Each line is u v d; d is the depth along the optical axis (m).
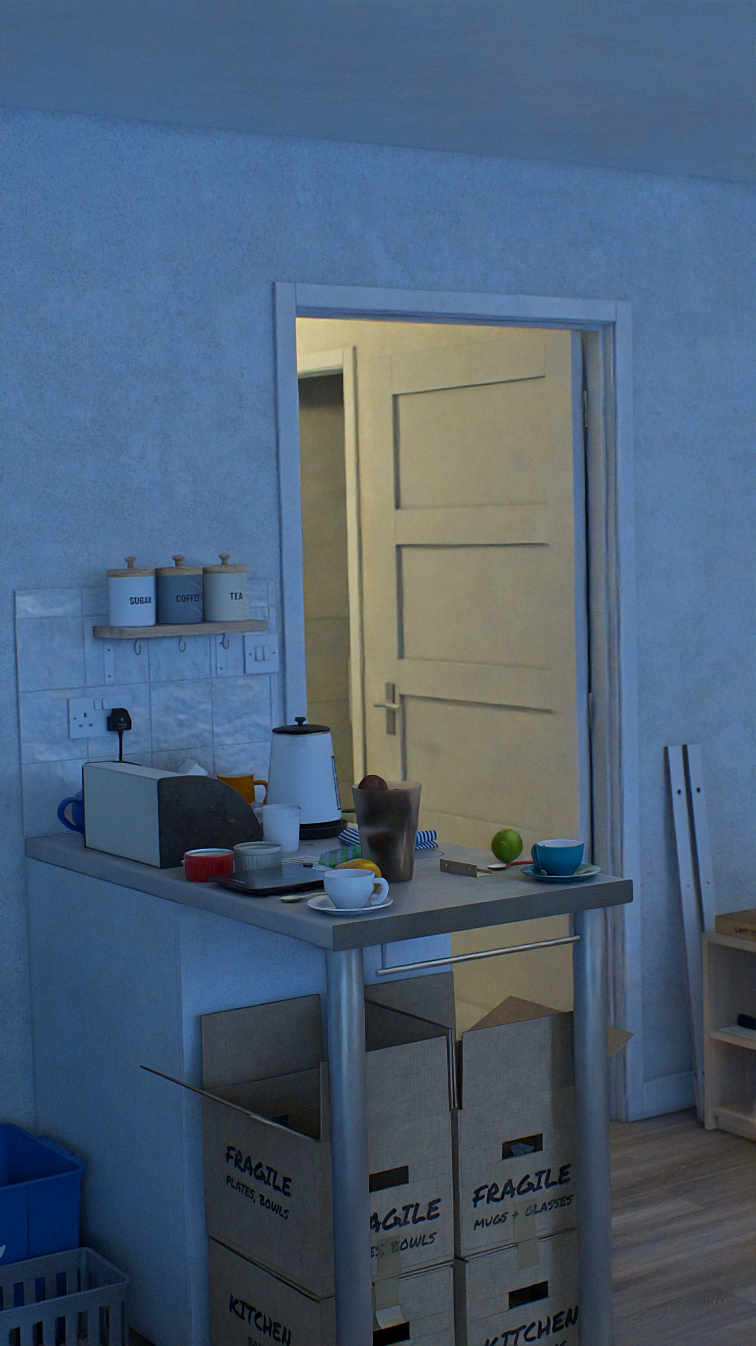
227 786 3.758
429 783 5.658
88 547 4.173
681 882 5.079
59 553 4.137
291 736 3.990
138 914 3.698
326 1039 3.751
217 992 3.614
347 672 7.301
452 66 3.767
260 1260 3.436
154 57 3.637
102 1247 3.922
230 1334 3.548
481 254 4.703
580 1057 3.488
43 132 4.072
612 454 4.959
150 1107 3.706
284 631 4.438
